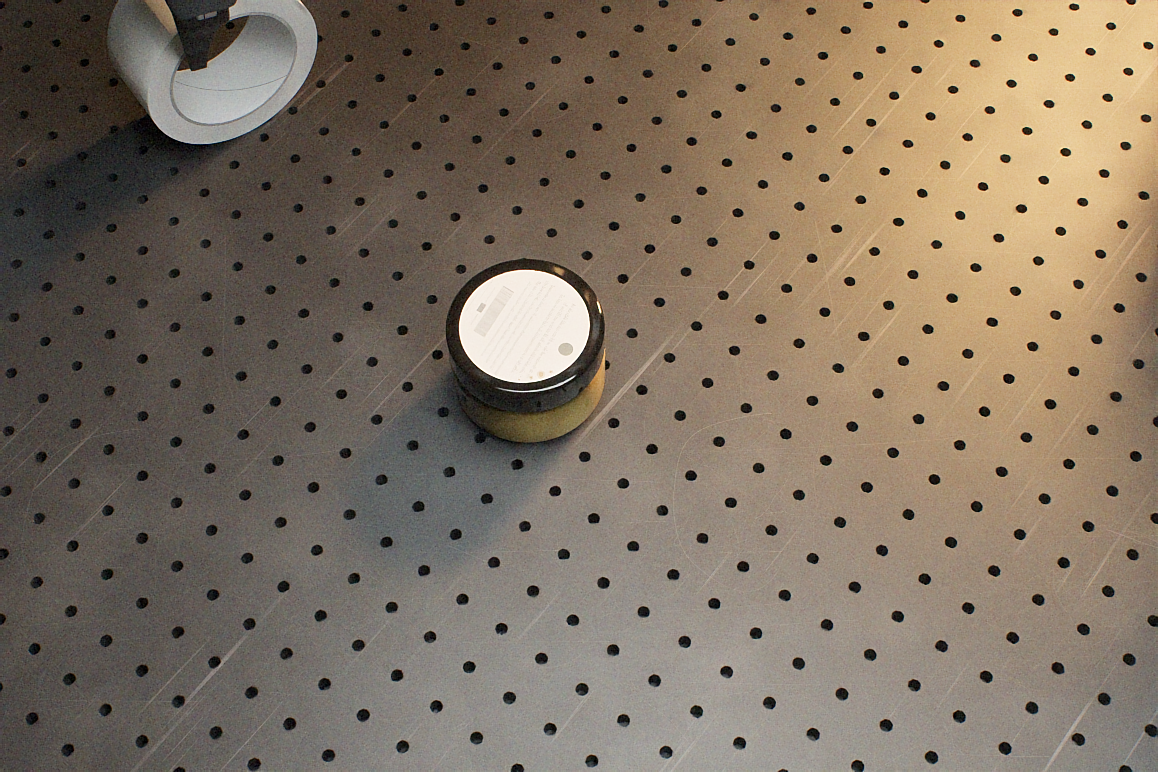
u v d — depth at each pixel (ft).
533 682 2.524
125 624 2.583
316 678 2.534
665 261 2.901
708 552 2.626
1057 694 2.500
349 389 2.785
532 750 2.472
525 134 3.045
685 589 2.595
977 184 2.971
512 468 2.706
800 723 2.485
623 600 2.588
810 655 2.538
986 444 2.711
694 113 3.062
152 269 2.912
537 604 2.587
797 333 2.823
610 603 2.586
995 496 2.665
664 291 2.870
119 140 3.056
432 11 3.197
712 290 2.869
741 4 3.192
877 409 2.747
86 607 2.599
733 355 2.804
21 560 2.640
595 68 3.119
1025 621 2.558
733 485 2.683
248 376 2.801
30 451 2.737
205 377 2.801
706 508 2.664
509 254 2.914
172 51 2.775
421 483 2.695
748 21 3.170
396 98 3.093
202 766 2.469
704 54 3.132
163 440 2.743
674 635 2.558
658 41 3.149
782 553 2.622
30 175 3.019
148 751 2.482
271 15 2.860
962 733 2.473
